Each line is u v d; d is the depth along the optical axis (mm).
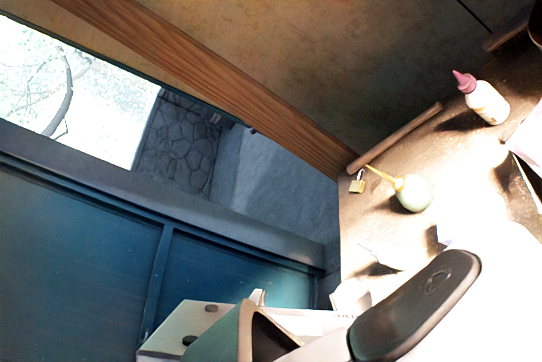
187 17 971
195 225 1986
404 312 71
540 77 620
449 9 882
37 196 1589
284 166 3420
